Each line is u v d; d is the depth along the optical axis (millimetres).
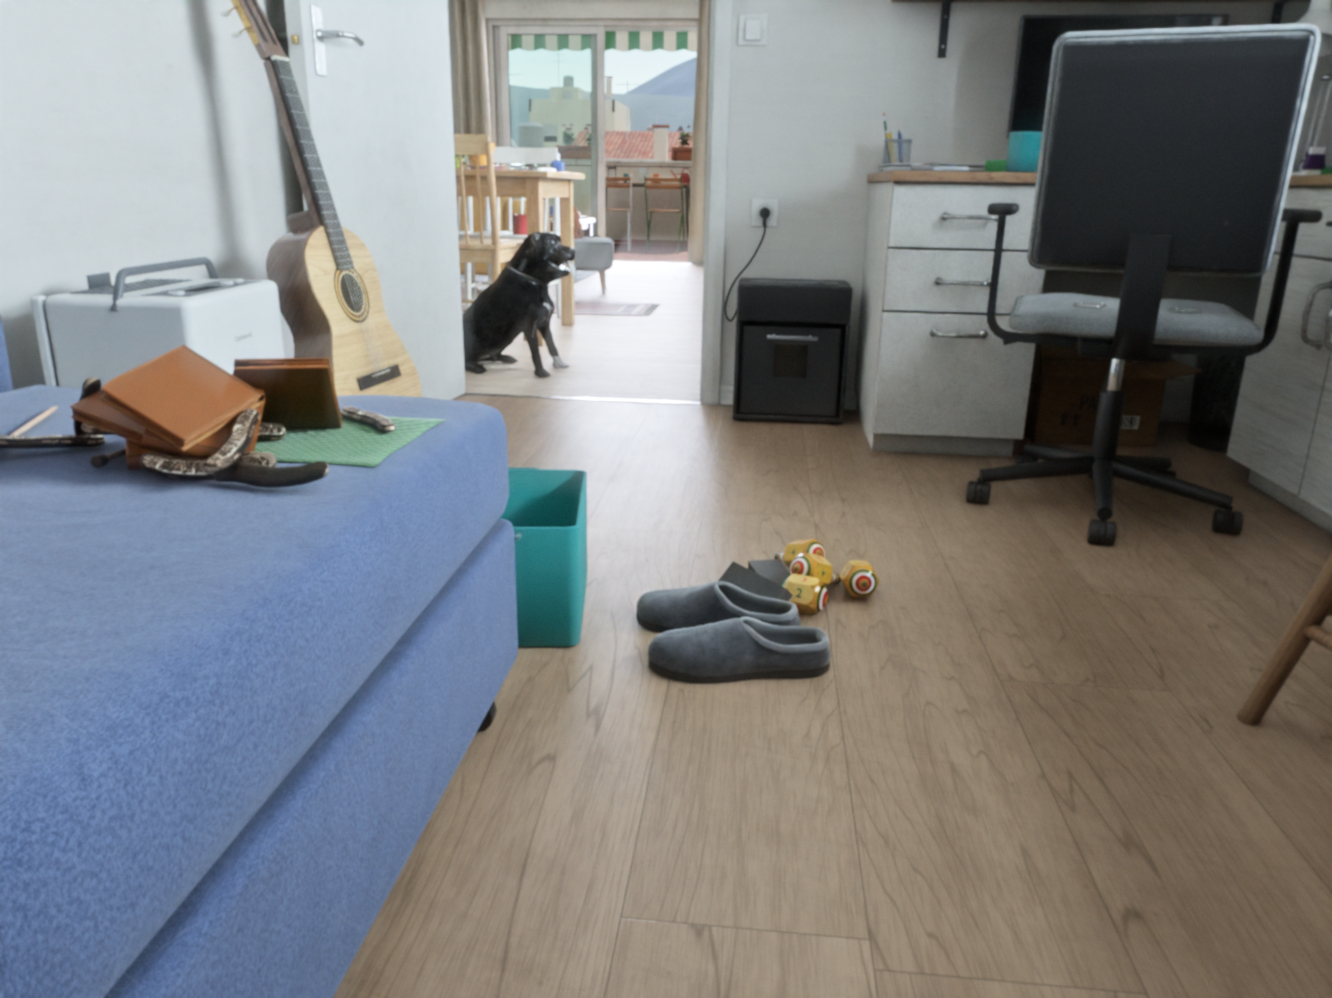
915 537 2032
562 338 4606
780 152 3000
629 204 11782
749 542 1987
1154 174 1792
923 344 2545
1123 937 946
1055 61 1808
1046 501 2286
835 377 2953
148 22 1831
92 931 488
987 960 915
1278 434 2223
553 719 1315
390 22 2623
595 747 1251
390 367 2169
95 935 490
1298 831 1109
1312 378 2097
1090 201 1845
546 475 1757
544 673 1439
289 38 2234
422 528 945
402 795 924
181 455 887
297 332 2006
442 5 2930
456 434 1089
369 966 895
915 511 2198
